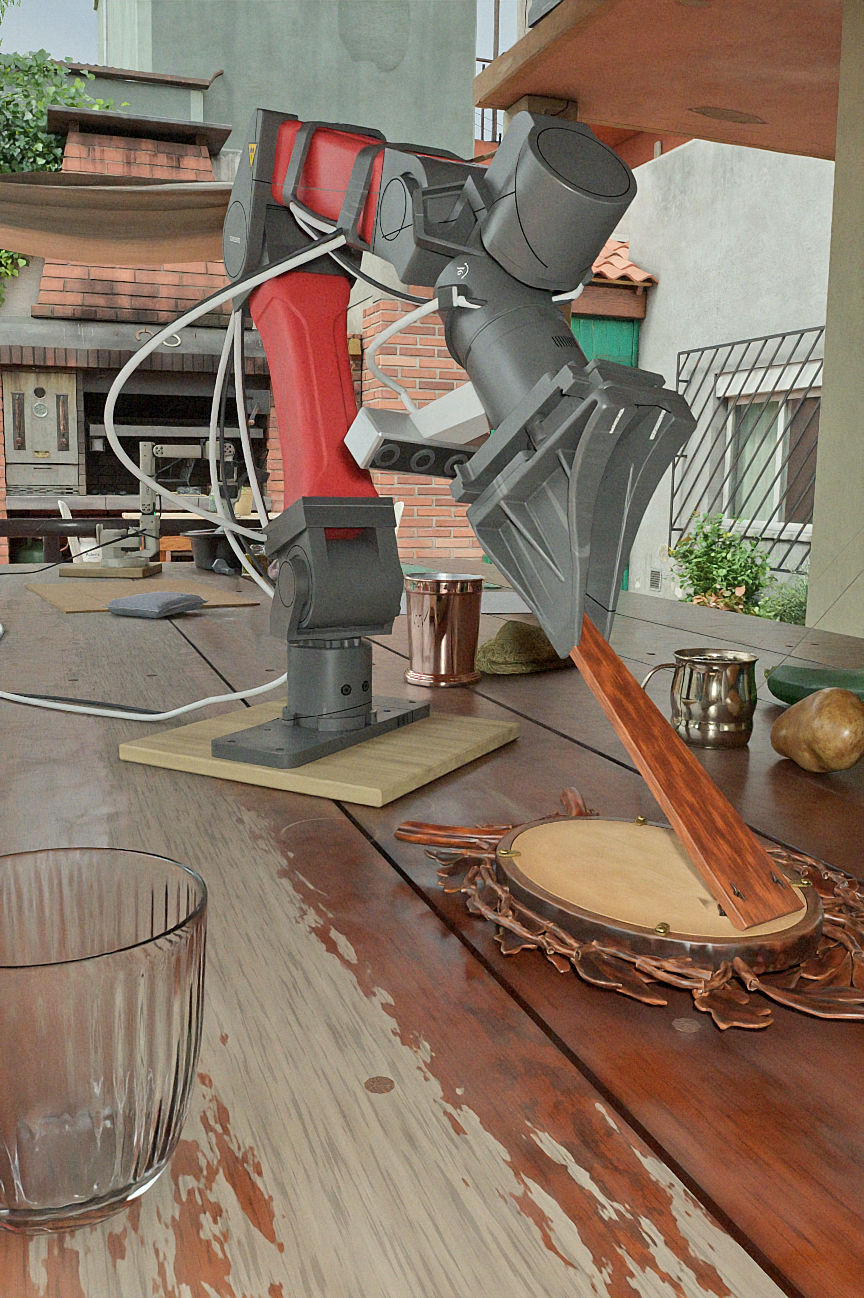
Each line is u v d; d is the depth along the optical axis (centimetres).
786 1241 28.2
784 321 634.2
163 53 994.4
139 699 96.2
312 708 76.2
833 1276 26.9
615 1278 26.7
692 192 716.2
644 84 330.2
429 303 54.2
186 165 698.4
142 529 217.0
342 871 54.8
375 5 1052.7
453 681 104.3
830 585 218.0
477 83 349.2
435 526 758.1
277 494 715.9
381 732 79.3
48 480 668.6
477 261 53.8
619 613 165.6
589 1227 28.6
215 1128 32.8
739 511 668.4
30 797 66.4
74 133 674.4
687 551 656.9
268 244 75.6
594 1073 36.4
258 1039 38.2
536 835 53.0
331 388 75.9
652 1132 33.0
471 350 53.4
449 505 758.6
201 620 150.2
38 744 79.5
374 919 48.9
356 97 1061.0
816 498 220.8
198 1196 29.6
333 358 76.5
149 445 213.2
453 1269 27.0
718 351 697.3
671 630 147.6
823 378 217.2
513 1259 27.4
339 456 75.0
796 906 43.8
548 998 41.7
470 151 1108.9
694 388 724.8
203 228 329.1
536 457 49.0
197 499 694.1
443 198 55.4
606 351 781.3
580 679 109.4
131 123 680.2
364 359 761.8
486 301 52.8
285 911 49.6
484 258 53.7
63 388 661.6
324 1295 26.0
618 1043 38.4
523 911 45.9
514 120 50.4
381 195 59.7
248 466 79.0
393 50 1065.7
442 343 738.4
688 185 720.2
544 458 49.1
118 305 687.2
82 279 679.5
